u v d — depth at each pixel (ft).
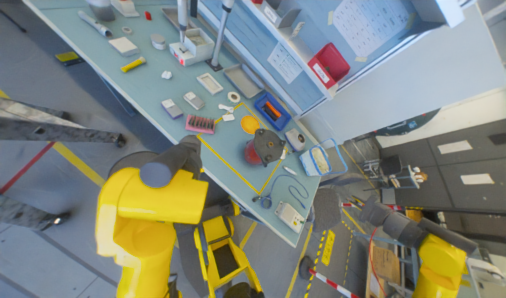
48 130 1.642
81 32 1.439
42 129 1.597
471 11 1.126
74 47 1.372
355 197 1.642
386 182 7.302
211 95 2.105
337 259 5.621
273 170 2.253
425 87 1.687
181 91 1.871
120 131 3.276
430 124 9.576
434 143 9.454
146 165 0.421
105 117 3.195
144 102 1.580
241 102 2.374
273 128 2.570
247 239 4.038
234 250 1.638
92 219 2.563
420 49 1.494
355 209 7.567
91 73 3.299
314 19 1.672
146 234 0.601
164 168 0.441
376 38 1.468
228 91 2.306
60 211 2.367
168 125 1.645
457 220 8.620
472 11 1.123
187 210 0.516
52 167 2.481
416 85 1.729
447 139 8.920
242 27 2.262
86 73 3.241
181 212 0.508
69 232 2.346
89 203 2.612
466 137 8.073
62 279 2.122
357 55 1.674
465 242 0.847
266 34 2.130
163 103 1.620
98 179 2.797
